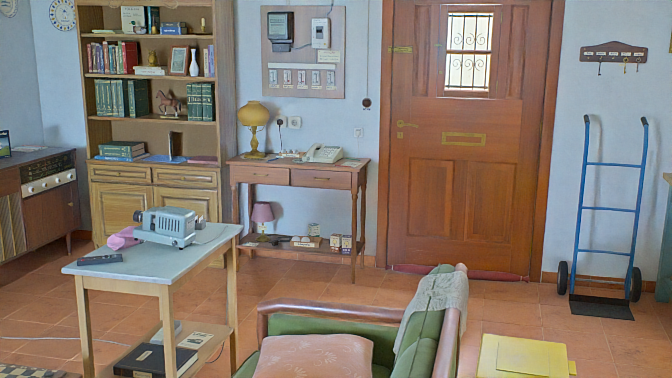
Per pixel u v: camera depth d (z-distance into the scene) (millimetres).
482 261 4486
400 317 2475
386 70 4317
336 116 4484
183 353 2804
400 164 4459
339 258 4715
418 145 4400
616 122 4079
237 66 4565
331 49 4360
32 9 4828
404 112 4370
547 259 4379
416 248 4574
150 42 4639
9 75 4665
